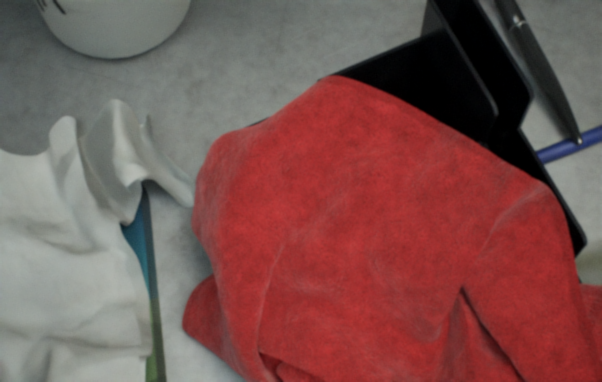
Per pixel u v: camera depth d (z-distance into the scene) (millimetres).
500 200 389
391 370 415
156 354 482
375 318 428
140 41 529
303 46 546
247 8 556
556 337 391
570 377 384
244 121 530
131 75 542
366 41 547
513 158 449
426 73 461
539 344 389
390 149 421
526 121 527
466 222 397
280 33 550
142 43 532
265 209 425
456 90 432
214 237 428
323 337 417
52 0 492
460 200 402
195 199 454
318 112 424
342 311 427
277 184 427
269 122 428
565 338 390
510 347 393
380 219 416
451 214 403
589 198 510
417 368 423
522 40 531
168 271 500
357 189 417
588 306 415
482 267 410
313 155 429
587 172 516
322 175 429
